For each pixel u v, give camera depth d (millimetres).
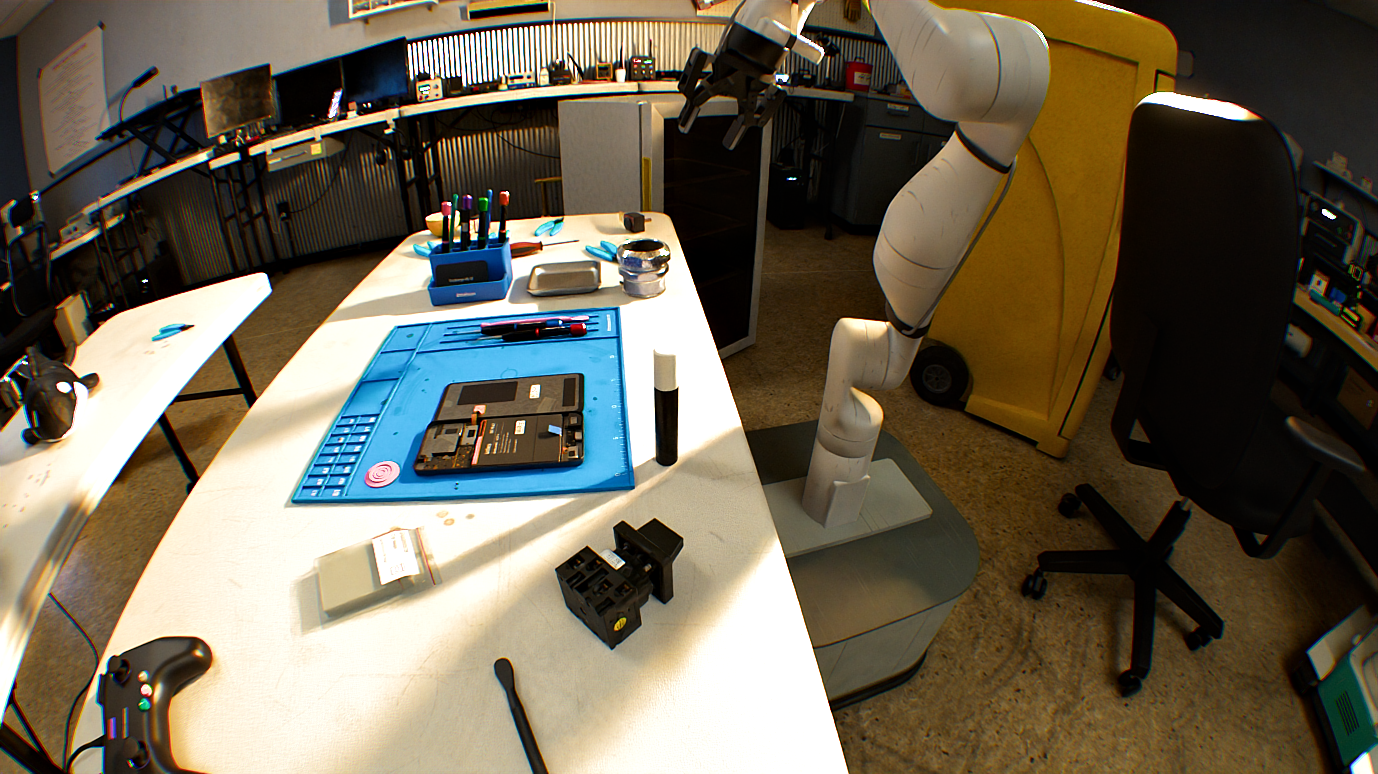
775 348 1910
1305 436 359
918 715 813
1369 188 936
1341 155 1138
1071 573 1042
